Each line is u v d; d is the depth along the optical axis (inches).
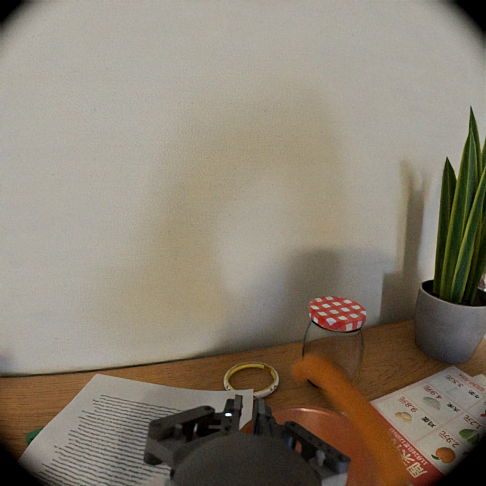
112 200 12.87
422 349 15.05
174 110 12.74
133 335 14.56
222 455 4.19
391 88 15.48
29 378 12.73
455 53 16.26
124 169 12.72
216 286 15.22
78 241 12.84
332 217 16.24
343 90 14.72
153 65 12.06
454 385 12.13
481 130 18.23
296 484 3.63
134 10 11.28
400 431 10.00
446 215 14.10
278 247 15.72
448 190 13.74
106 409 11.34
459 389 11.82
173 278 14.48
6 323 12.63
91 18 10.88
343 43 14.14
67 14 10.55
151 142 12.78
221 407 11.75
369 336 17.08
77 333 13.73
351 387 2.48
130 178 12.88
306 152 14.93
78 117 11.71
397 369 13.90
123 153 12.56
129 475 8.47
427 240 18.78
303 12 13.22
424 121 16.61
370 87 15.11
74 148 11.94
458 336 13.19
